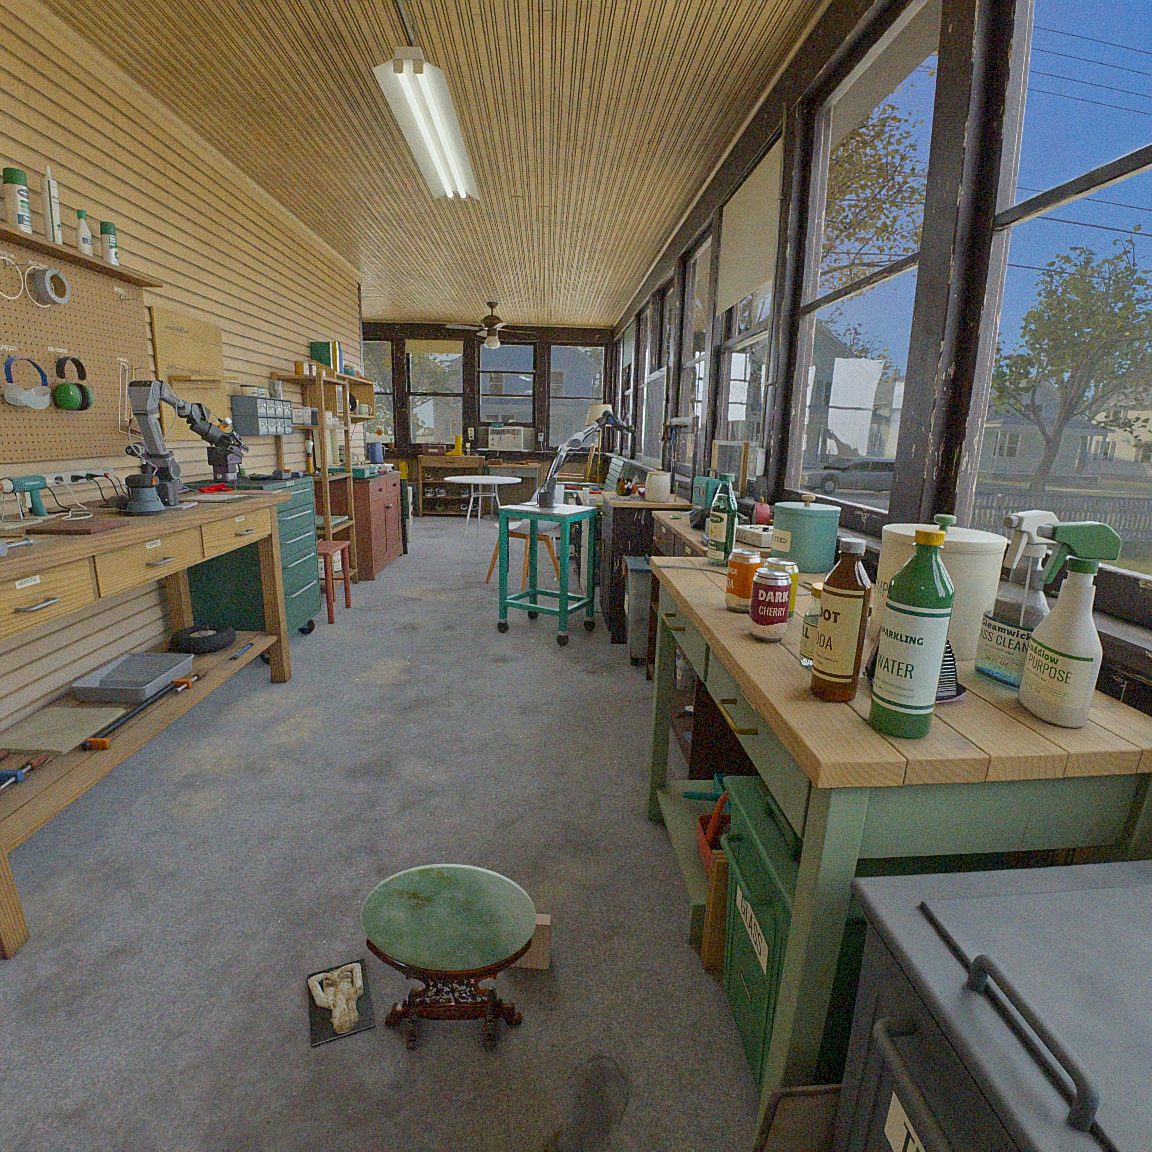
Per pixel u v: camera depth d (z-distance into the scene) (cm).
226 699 264.5
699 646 129.9
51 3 185.6
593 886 161.0
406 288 619.8
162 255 268.0
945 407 138.7
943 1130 44.5
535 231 433.9
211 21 200.4
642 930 146.4
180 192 278.4
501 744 234.5
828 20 186.3
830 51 185.7
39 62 190.3
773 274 233.6
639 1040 118.2
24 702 197.6
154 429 199.2
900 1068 49.5
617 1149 98.3
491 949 116.6
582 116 269.4
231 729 238.3
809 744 70.0
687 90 244.9
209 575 287.2
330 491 463.6
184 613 274.3
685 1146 98.8
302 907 149.8
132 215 245.1
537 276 562.8
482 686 287.6
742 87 241.0
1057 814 73.9
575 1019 122.6
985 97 123.3
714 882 129.4
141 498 191.0
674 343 430.4
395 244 469.4
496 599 436.7
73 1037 111.6
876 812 72.3
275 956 134.7
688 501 346.5
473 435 845.5
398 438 846.1
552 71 234.1
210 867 161.9
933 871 92.7
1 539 148.1
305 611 332.3
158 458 204.3
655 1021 122.4
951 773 67.8
